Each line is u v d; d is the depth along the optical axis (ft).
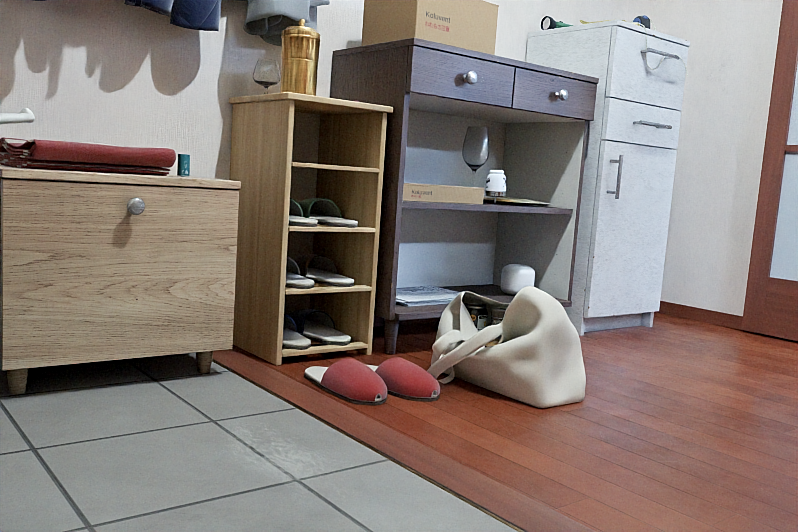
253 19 5.900
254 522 3.219
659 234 8.366
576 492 3.775
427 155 7.675
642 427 4.902
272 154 5.777
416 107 7.239
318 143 6.907
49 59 5.426
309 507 3.399
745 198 8.821
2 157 4.954
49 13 5.385
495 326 5.353
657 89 7.969
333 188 6.691
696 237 9.319
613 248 7.878
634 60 7.658
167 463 3.783
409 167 7.552
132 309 4.914
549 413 5.067
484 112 7.268
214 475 3.677
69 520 3.124
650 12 9.689
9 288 4.443
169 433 4.203
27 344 4.547
